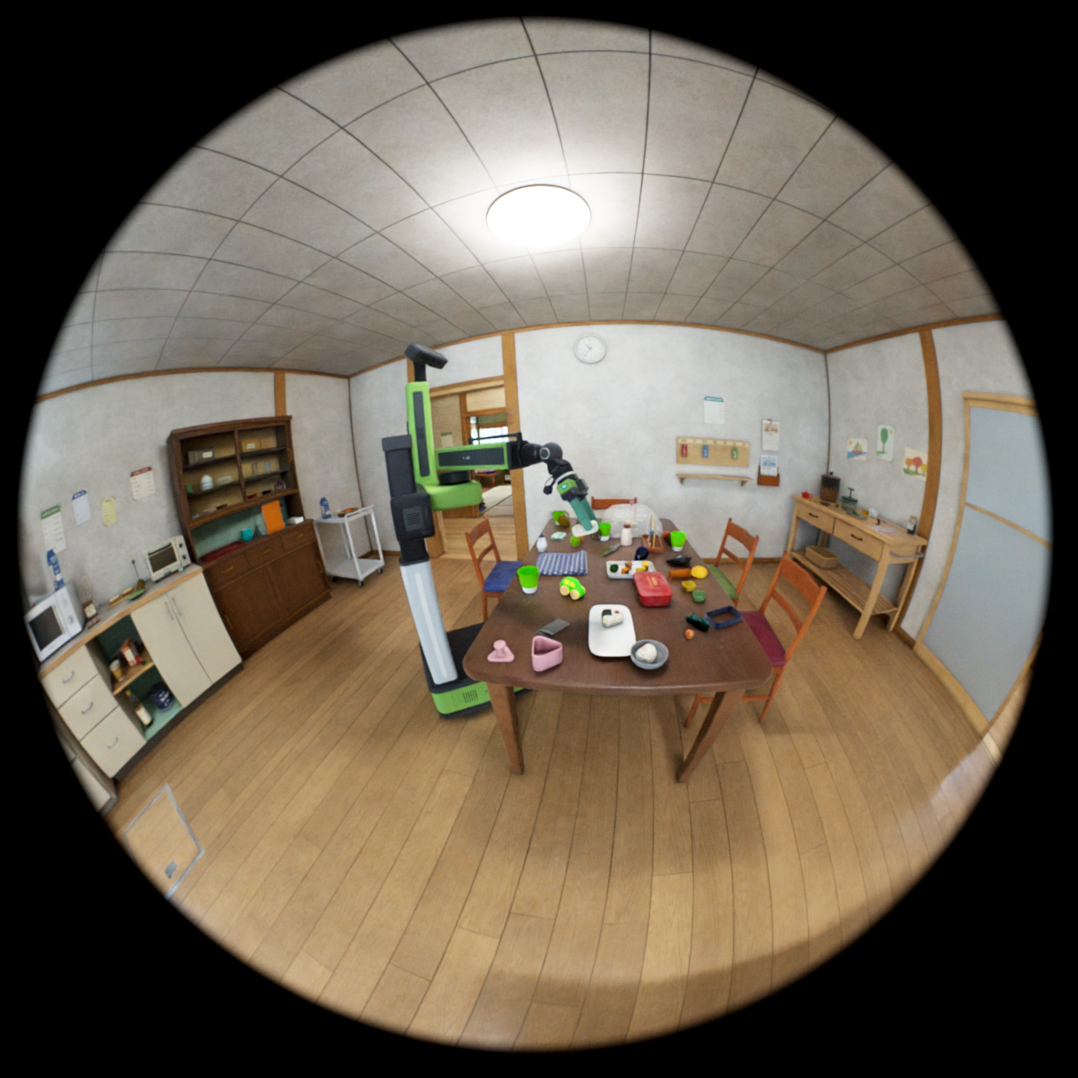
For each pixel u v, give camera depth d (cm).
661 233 91.2
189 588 100.8
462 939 27.2
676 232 87.3
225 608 138.0
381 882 43.7
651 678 64.5
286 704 121.5
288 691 132.2
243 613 154.6
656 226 86.0
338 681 150.3
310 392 249.0
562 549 153.8
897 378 87.4
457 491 113.8
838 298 81.6
